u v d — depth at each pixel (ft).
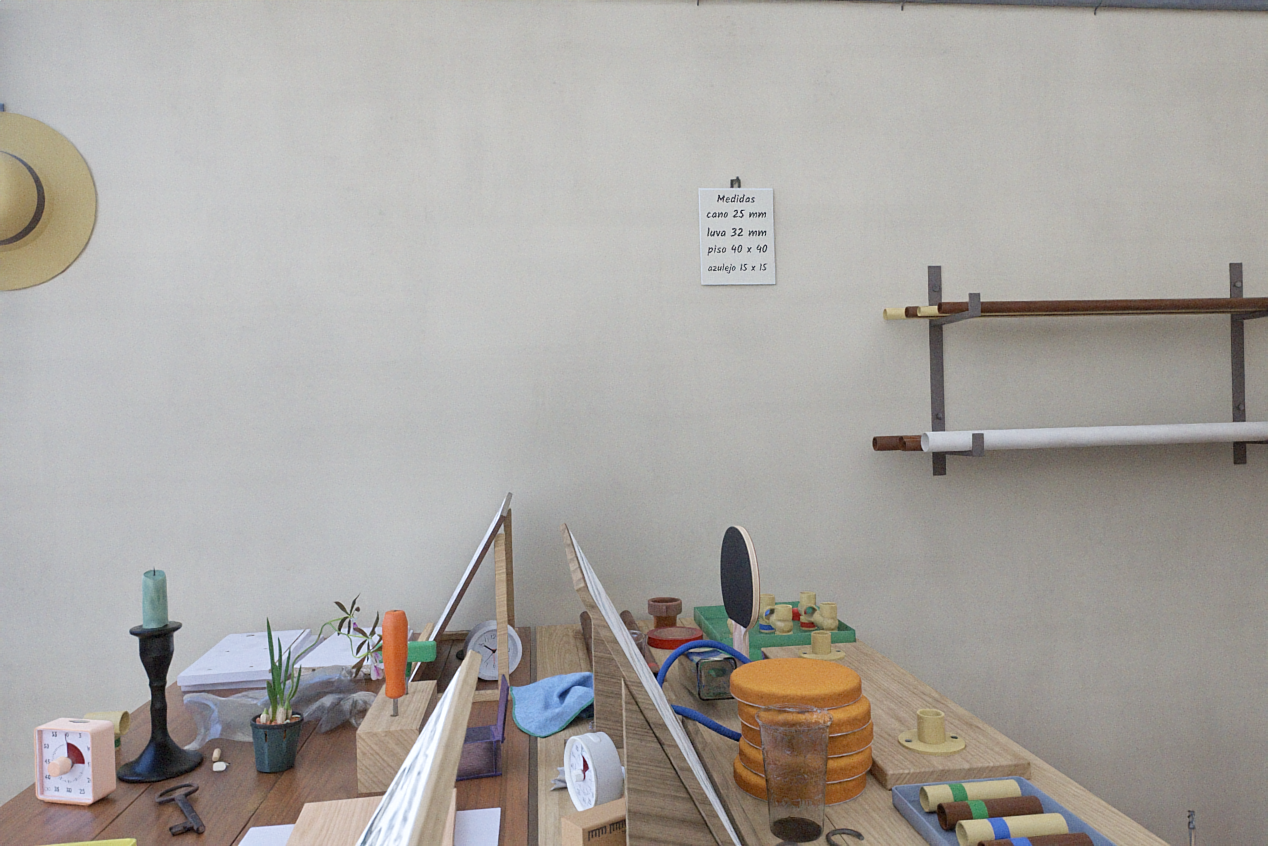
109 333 5.626
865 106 6.194
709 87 6.064
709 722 3.626
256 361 5.731
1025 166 6.336
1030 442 5.770
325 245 5.776
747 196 6.077
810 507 6.171
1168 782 6.502
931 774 3.185
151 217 5.650
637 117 6.008
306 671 4.700
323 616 5.793
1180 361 6.487
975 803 2.845
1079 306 5.925
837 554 6.196
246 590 5.735
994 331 6.318
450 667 4.962
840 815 2.990
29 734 5.590
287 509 5.761
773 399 6.134
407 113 5.830
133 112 5.633
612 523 6.010
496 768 3.404
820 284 6.166
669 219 6.039
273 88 5.731
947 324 6.277
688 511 6.070
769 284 6.124
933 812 2.971
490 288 5.902
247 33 5.710
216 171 5.694
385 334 5.825
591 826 2.470
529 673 4.799
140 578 5.659
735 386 6.102
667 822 2.348
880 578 6.234
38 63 5.565
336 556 5.799
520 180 5.920
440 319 5.866
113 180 5.622
